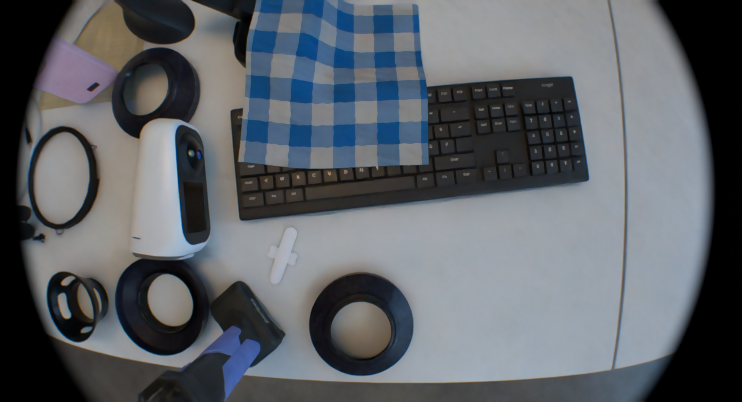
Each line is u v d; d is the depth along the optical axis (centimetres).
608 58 38.3
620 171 37.8
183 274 36.5
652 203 37.6
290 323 37.1
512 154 36.0
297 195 35.2
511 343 37.0
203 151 37.1
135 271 35.9
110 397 109.6
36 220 37.6
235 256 37.4
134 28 37.2
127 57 38.3
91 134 38.0
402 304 35.6
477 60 38.3
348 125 35.4
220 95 38.2
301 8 33.7
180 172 31.5
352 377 36.9
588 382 109.9
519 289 37.3
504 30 38.4
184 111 36.5
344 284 35.6
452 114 35.6
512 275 37.3
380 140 35.3
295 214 36.0
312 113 35.3
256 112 35.5
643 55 38.4
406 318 35.4
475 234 37.5
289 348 37.0
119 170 37.8
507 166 35.3
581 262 37.4
